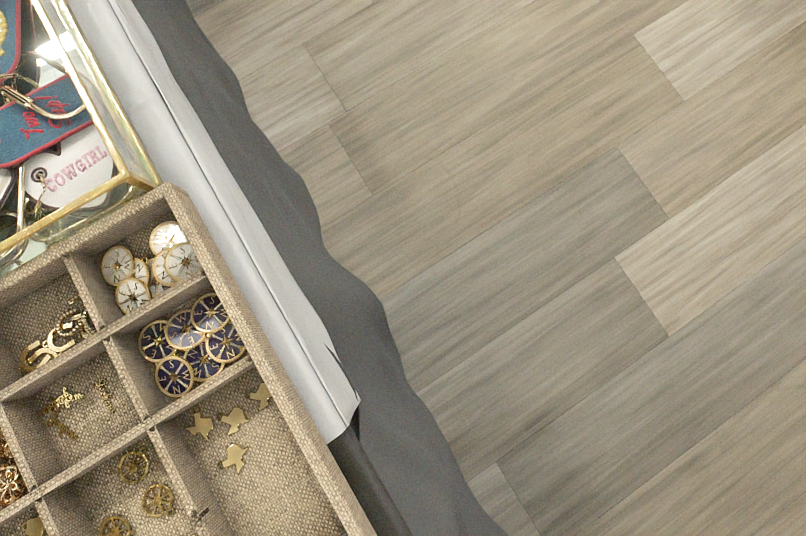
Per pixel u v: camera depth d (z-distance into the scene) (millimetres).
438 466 621
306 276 583
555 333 1200
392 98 1316
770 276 1236
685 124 1314
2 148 331
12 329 322
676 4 1386
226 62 1329
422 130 1299
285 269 419
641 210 1265
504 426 1155
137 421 312
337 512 281
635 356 1192
